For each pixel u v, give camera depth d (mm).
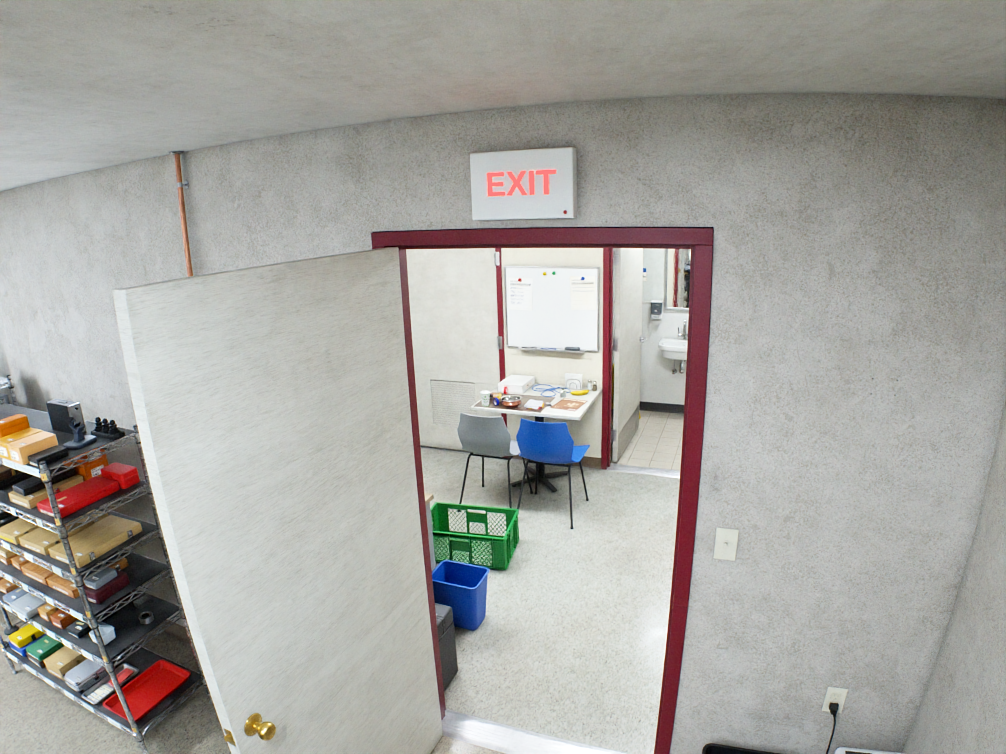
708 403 1778
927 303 1489
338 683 1822
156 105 1317
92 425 2383
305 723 1674
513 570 3868
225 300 1336
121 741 2391
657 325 6547
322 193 2051
